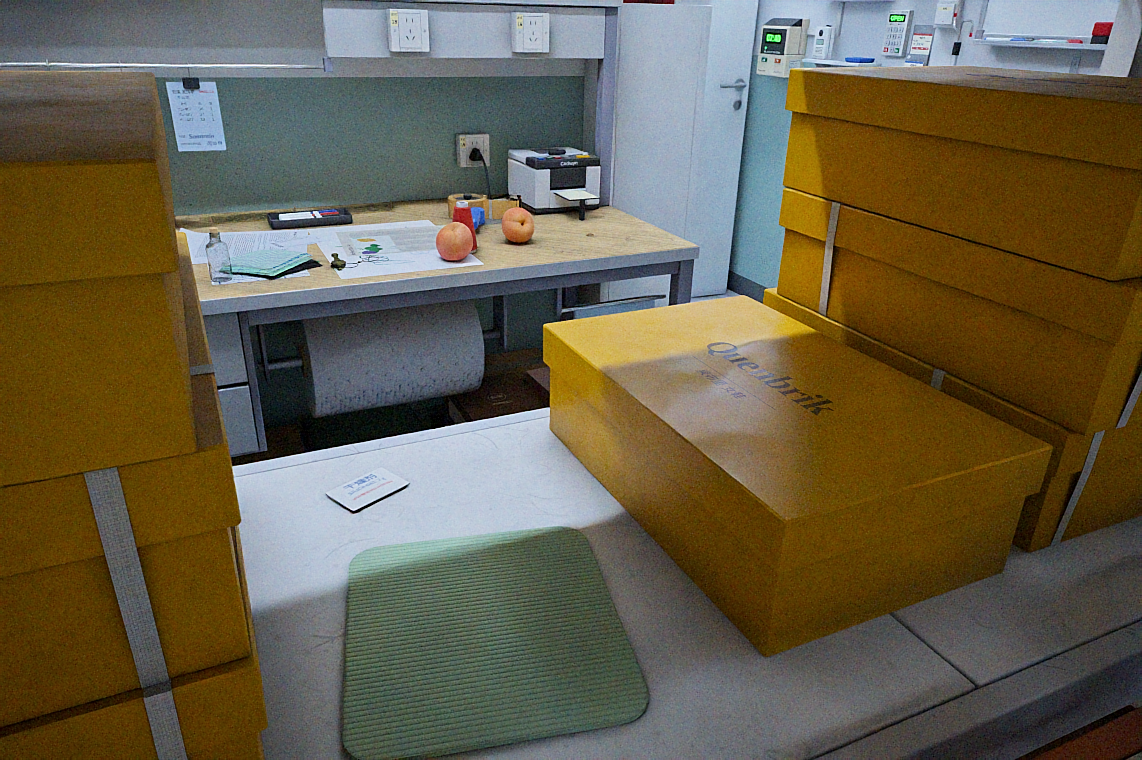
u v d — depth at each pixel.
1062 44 2.383
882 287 0.624
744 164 3.926
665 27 2.243
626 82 2.256
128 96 0.357
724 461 0.461
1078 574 0.531
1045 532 0.547
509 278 1.722
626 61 2.232
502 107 2.284
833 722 0.414
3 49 1.775
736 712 0.418
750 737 0.404
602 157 2.203
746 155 3.901
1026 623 0.486
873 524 0.440
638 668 0.440
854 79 0.610
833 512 0.421
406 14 1.823
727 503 0.453
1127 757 0.404
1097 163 0.464
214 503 0.280
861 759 0.395
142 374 0.250
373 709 0.410
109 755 0.299
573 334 0.635
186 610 0.296
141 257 0.233
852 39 3.204
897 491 0.438
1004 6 2.611
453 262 1.730
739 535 0.447
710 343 0.625
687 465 0.485
